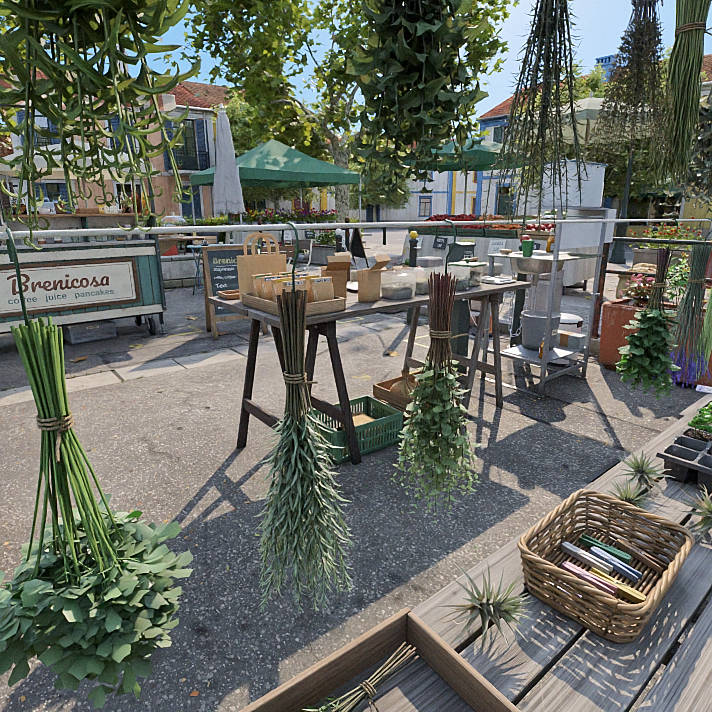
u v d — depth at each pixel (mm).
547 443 2430
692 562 682
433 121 309
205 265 4414
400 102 317
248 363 2322
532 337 3216
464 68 325
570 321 3533
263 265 2067
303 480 423
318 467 418
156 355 3997
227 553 1648
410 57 306
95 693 297
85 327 4397
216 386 3266
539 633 569
